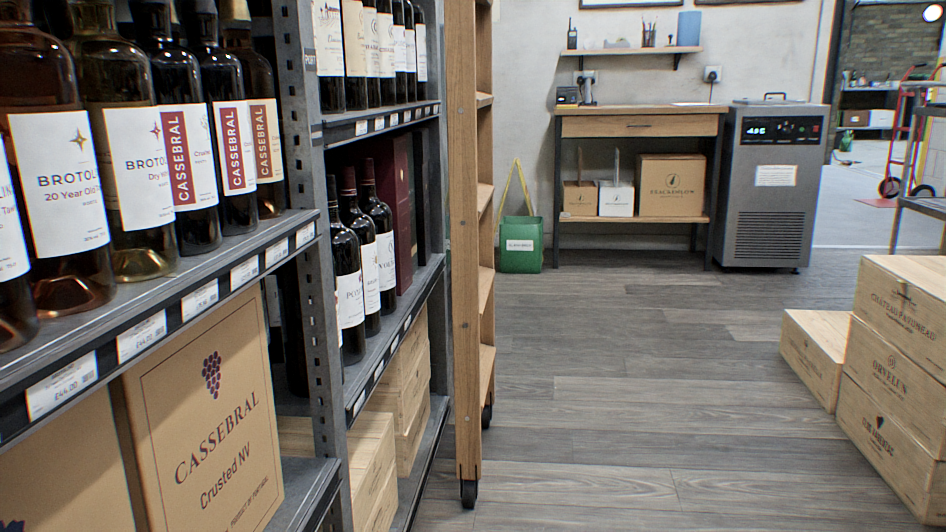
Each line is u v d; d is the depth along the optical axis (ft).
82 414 1.677
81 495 1.677
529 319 9.691
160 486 2.024
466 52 4.399
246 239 2.365
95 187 1.621
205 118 2.122
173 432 2.086
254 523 2.663
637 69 12.590
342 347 3.850
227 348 2.414
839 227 15.139
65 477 1.619
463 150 4.590
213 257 2.124
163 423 2.032
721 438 6.385
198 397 2.227
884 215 16.326
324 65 3.374
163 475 2.038
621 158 13.106
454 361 5.067
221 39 3.398
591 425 6.676
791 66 12.209
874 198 18.596
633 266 12.328
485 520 5.261
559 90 11.998
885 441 5.651
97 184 1.635
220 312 2.358
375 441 4.522
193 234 2.124
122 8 4.646
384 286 4.659
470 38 4.370
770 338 8.800
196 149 2.083
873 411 5.867
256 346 2.645
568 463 6.023
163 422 2.032
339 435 3.312
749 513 5.279
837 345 7.047
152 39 1.994
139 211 1.816
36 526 1.527
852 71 35.592
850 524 5.124
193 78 2.047
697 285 11.117
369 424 4.750
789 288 10.859
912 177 17.000
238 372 2.501
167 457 2.057
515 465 6.007
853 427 6.245
